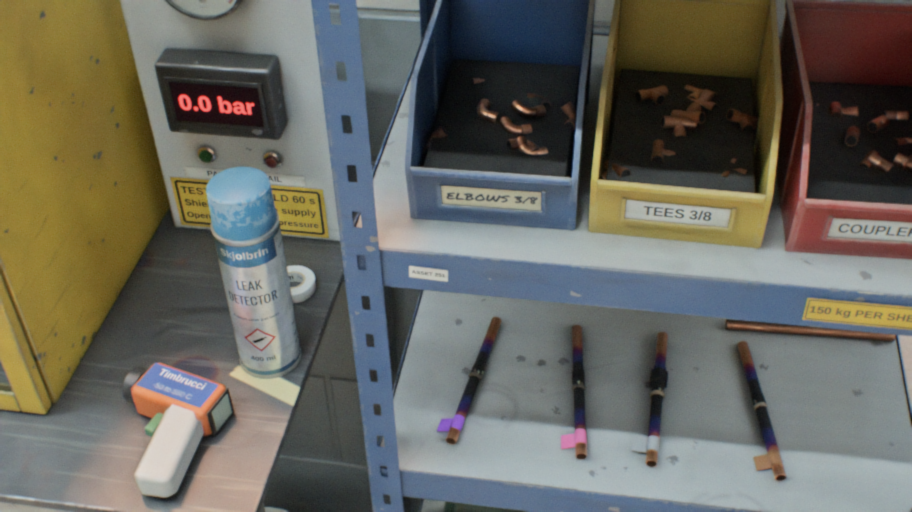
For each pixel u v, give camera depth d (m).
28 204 1.083
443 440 1.254
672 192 0.960
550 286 1.008
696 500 1.184
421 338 1.378
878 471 1.208
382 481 1.236
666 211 0.984
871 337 1.349
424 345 1.368
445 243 1.018
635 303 1.004
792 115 1.016
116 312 1.280
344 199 0.977
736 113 1.054
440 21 1.097
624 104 1.091
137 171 1.320
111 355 1.228
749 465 1.218
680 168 1.010
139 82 1.304
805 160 0.943
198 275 1.325
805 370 1.322
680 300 0.993
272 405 1.167
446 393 1.308
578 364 1.320
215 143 1.296
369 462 1.217
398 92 1.449
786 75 1.063
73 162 1.165
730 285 0.972
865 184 0.984
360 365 1.116
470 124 1.071
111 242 1.269
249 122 1.220
